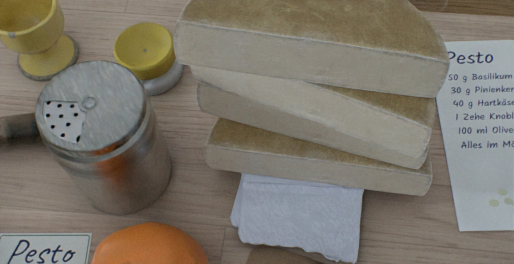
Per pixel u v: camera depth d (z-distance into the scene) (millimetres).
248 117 374
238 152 376
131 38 437
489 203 391
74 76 346
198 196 403
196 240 388
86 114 333
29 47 417
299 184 394
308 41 305
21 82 454
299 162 374
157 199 403
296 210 387
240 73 342
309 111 342
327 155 369
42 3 439
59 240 391
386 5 330
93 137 326
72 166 340
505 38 457
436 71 311
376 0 332
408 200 396
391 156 361
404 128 321
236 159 384
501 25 463
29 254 387
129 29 436
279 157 373
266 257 377
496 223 385
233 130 381
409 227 387
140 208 395
